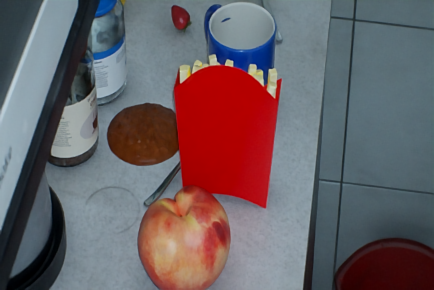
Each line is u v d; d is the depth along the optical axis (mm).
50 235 1165
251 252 1197
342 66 2014
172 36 1441
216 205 1133
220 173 1224
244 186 1228
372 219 2185
